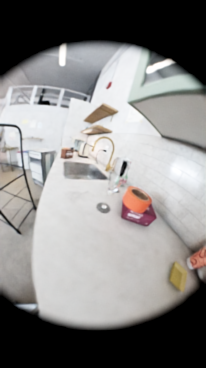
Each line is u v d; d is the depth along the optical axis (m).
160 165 0.366
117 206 0.354
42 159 1.152
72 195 0.341
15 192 1.116
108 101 0.816
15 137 1.496
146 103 0.140
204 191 0.152
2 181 1.159
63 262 0.118
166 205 0.331
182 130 0.157
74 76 1.186
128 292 0.070
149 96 0.105
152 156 0.409
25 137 1.596
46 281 0.067
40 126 1.769
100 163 1.030
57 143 2.385
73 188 0.388
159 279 0.085
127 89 0.452
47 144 2.247
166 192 0.337
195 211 0.182
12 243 0.464
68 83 1.583
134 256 0.160
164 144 0.322
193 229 0.171
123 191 0.501
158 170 0.381
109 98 0.782
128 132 0.586
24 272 0.291
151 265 0.130
